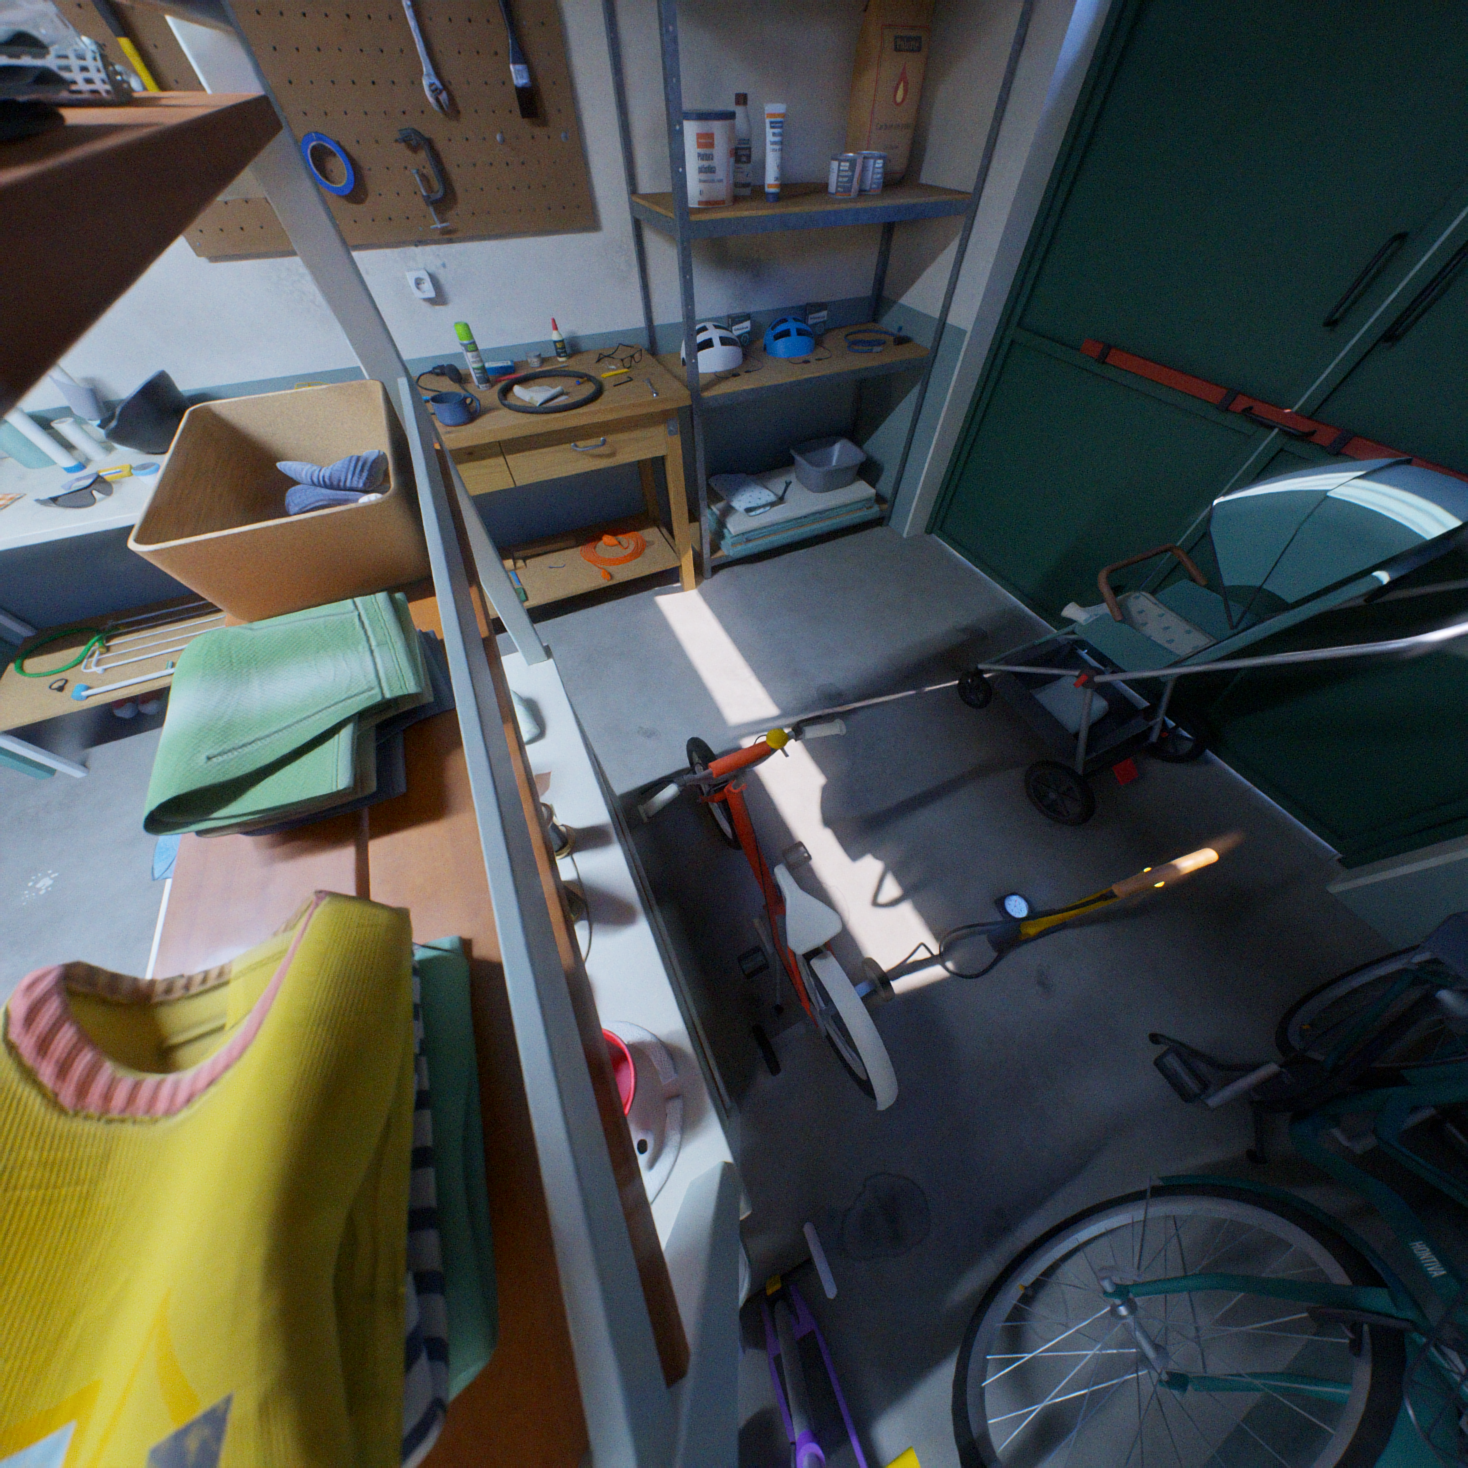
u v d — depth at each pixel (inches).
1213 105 50.91
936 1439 36.49
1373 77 42.42
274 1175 5.04
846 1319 39.97
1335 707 59.47
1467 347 43.10
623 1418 5.12
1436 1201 43.84
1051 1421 37.01
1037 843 64.87
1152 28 52.73
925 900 60.29
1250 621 53.25
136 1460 4.08
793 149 69.37
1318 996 52.60
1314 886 61.66
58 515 50.78
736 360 77.05
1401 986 42.60
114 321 54.77
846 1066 47.13
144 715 76.63
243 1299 4.43
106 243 4.37
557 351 72.15
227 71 15.23
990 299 73.91
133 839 64.34
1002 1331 39.64
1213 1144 46.68
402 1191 6.04
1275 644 62.39
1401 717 54.84
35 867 62.01
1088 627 56.24
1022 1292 38.32
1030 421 80.01
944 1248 42.43
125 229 4.75
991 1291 38.76
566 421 62.45
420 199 57.31
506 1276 7.69
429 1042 8.57
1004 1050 51.07
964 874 62.28
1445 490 36.12
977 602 94.42
